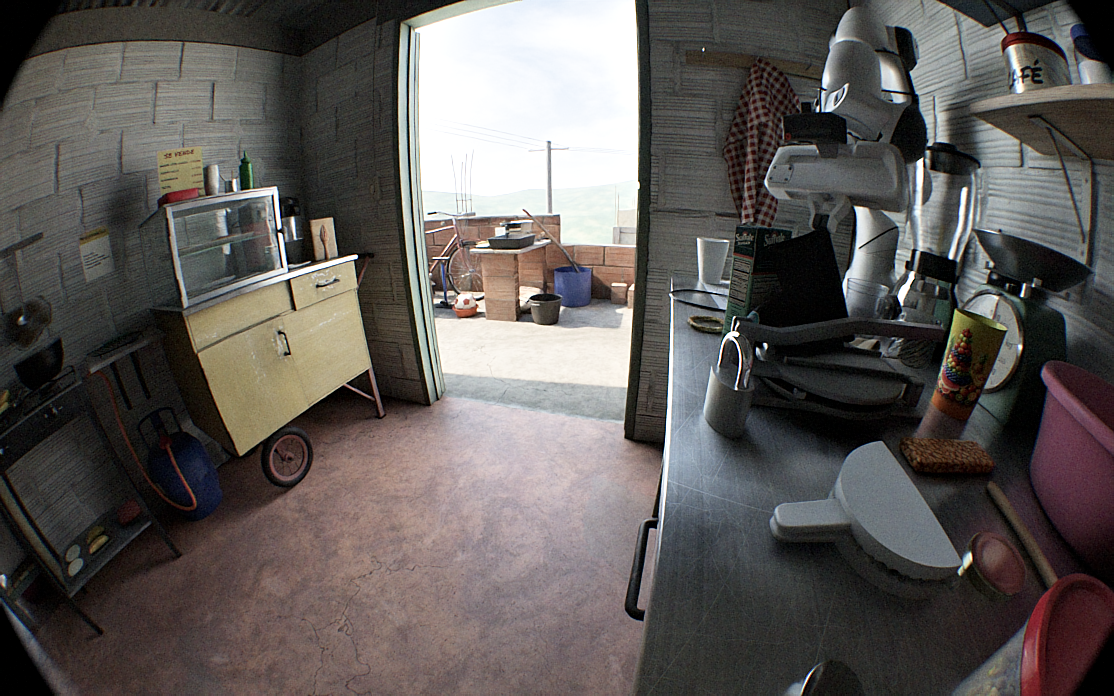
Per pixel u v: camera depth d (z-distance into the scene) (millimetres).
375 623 789
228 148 1120
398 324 1785
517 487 1379
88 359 585
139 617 453
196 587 688
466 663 717
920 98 516
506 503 1297
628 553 1076
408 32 1203
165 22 469
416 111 1441
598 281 3904
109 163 551
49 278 397
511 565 1037
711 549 196
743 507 226
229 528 976
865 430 291
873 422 302
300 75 1352
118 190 638
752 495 235
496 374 2300
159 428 867
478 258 4184
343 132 1437
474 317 3413
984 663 58
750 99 933
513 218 3876
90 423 620
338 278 1413
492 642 784
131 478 795
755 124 938
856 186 310
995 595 88
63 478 440
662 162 1173
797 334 359
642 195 1236
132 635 375
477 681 671
